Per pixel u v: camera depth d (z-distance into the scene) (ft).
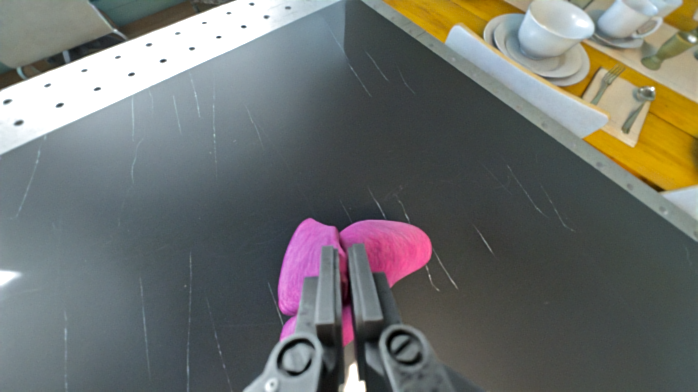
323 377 0.168
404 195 0.979
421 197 0.982
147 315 0.743
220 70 1.178
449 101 1.213
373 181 0.994
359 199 0.957
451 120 1.163
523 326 0.814
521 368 0.763
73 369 0.676
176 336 0.727
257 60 1.225
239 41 1.286
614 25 1.774
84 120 1.005
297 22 1.373
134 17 5.120
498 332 0.800
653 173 1.401
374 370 0.174
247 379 0.698
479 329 0.799
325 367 0.174
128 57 1.179
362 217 0.927
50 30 2.550
